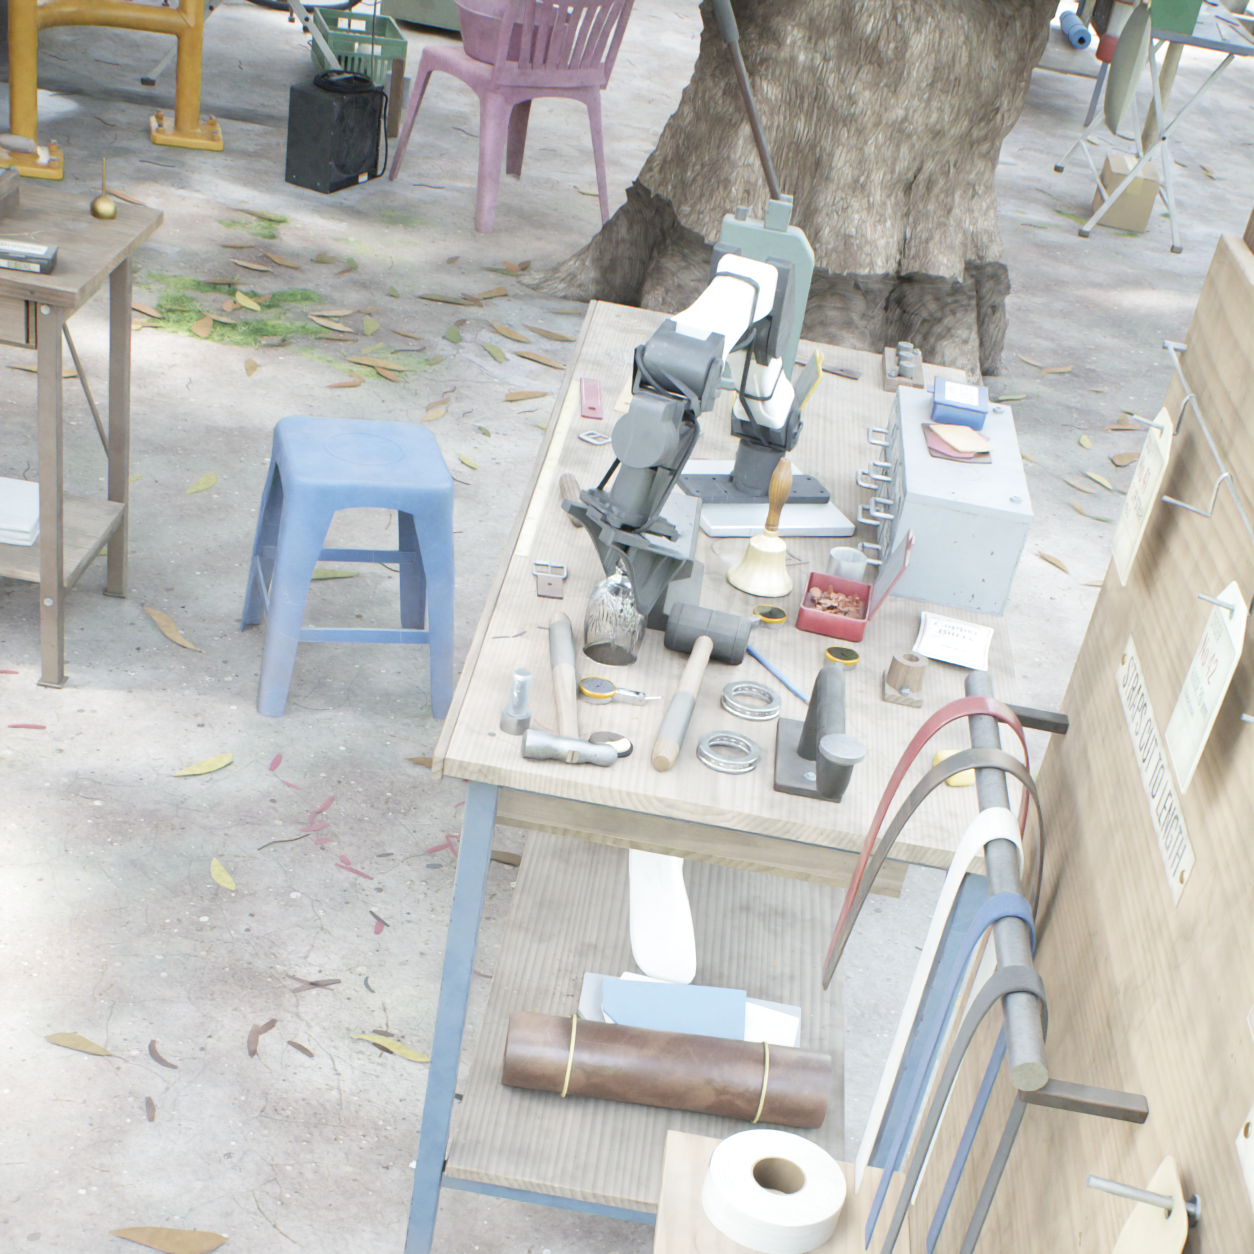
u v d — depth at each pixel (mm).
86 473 4202
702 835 2090
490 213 6068
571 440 2633
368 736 3502
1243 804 1061
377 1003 2884
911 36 4909
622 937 2708
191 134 6343
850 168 5093
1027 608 4433
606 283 5649
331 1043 2793
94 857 3067
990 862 1289
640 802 1921
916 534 2342
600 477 2545
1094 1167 1215
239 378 4785
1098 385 5853
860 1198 1784
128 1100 2628
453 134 7000
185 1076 2685
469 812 1997
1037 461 5230
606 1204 2290
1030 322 6269
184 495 4193
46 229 3222
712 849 2099
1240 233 7732
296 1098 2685
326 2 8453
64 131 6245
